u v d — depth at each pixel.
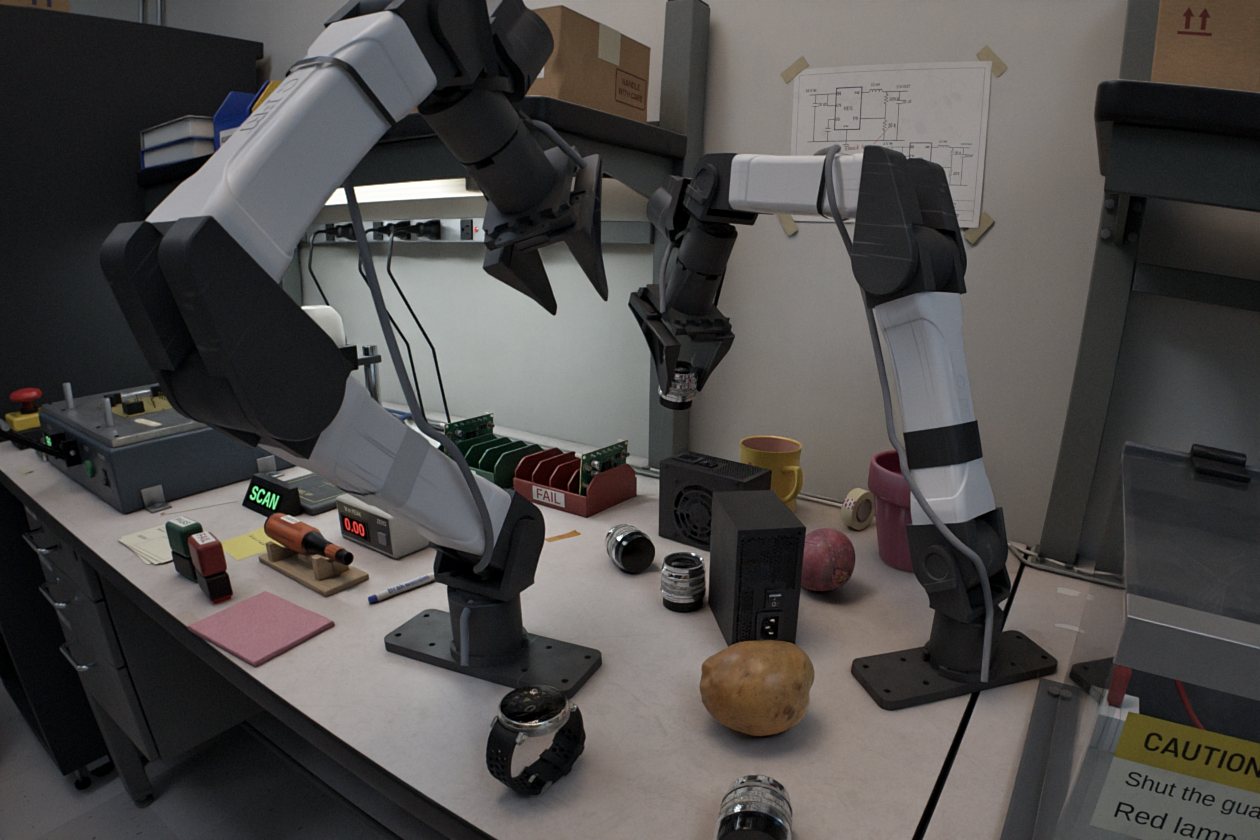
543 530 0.589
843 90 0.891
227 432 0.351
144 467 0.816
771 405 1.083
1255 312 0.758
